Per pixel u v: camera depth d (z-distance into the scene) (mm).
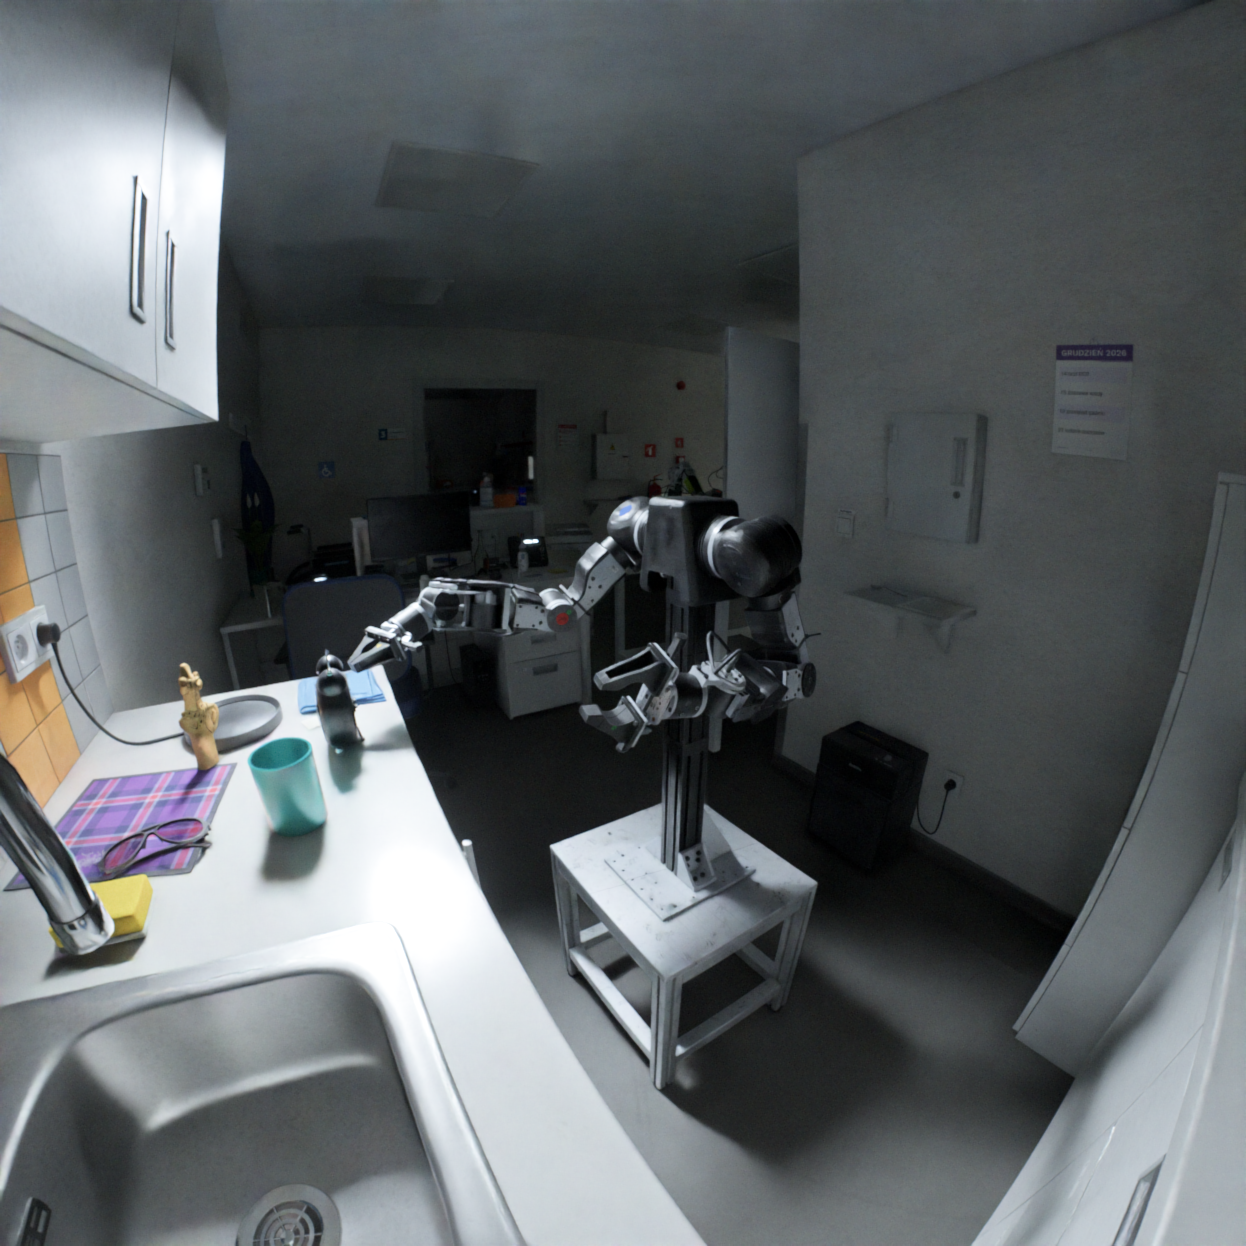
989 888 1507
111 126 233
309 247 2207
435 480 9329
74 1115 212
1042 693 1335
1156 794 739
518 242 2563
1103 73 763
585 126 1488
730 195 2026
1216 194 681
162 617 1159
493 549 3148
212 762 646
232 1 676
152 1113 275
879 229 1469
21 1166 154
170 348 463
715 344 5322
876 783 1607
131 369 351
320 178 1584
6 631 454
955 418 1362
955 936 1345
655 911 972
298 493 3945
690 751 985
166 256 412
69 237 213
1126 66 715
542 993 1232
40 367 257
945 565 1564
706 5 902
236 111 1062
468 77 1156
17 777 128
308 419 3830
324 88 1075
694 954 876
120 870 414
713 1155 816
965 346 1348
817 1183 737
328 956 384
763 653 2929
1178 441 919
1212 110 616
